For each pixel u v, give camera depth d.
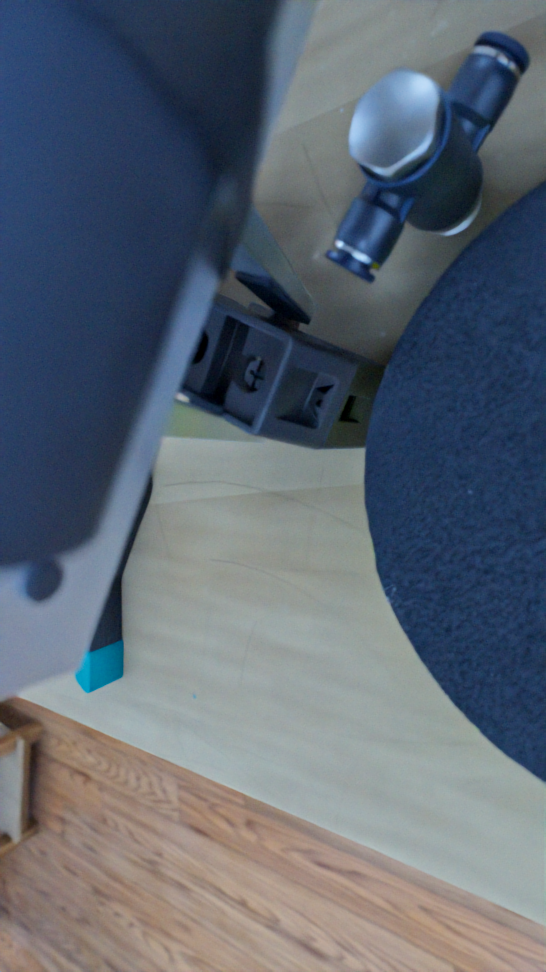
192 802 1.438
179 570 0.225
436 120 0.110
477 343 0.125
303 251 0.183
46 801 1.830
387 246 0.129
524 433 0.120
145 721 0.243
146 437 0.080
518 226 0.118
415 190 0.122
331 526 0.184
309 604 0.190
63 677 0.276
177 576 0.226
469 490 0.128
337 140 0.174
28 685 0.078
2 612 0.068
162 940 1.538
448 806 0.167
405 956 1.116
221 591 0.213
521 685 0.124
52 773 1.801
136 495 0.083
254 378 0.144
